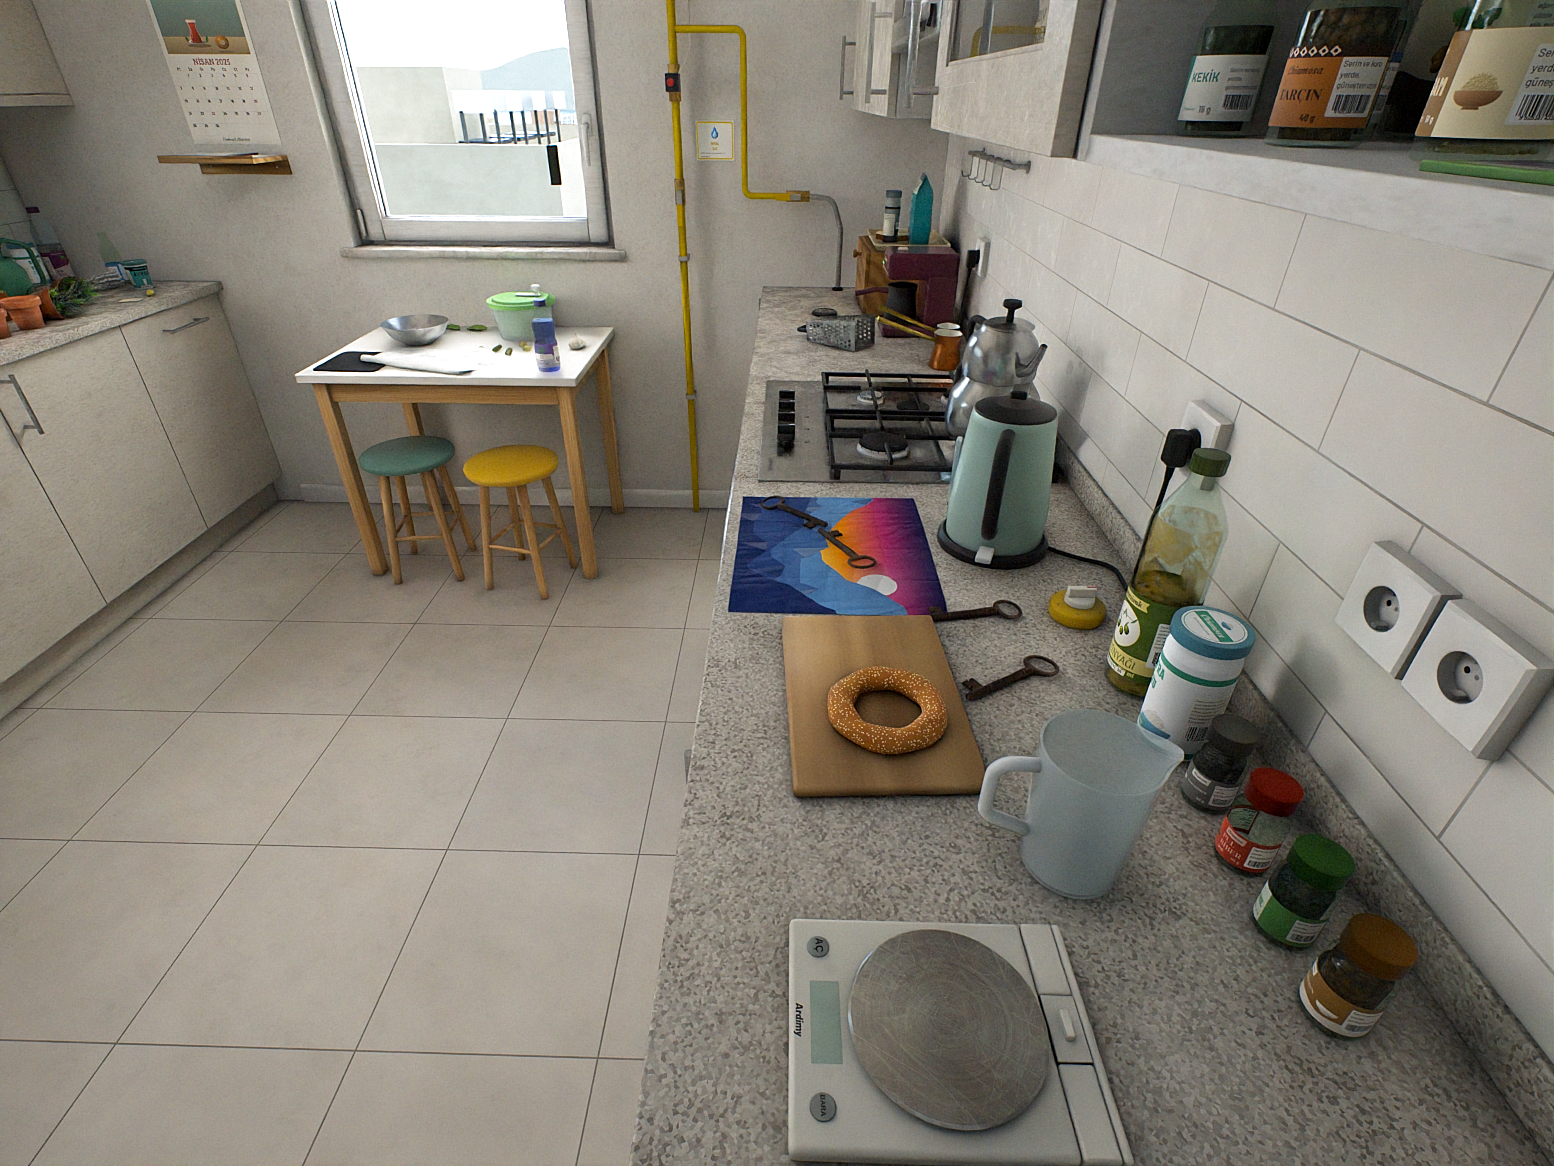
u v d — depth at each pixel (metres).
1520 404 0.544
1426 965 0.606
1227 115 0.498
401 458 2.583
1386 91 0.460
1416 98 0.479
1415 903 0.618
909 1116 0.515
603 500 3.291
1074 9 0.535
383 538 3.059
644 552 2.974
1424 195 0.261
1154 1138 0.519
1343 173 0.300
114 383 2.448
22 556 2.162
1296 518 0.780
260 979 1.537
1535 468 0.532
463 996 1.510
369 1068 1.398
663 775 2.002
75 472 2.319
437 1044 1.434
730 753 0.821
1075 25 0.538
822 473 1.418
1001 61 0.720
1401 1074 0.554
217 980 1.535
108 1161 1.275
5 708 2.182
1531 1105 0.520
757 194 2.610
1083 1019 0.570
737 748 0.827
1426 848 0.616
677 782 1.982
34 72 2.428
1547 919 0.519
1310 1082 0.549
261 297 2.889
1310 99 0.398
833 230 2.713
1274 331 0.821
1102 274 1.274
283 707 2.217
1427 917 0.606
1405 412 0.645
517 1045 1.433
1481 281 0.576
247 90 2.530
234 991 1.517
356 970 1.554
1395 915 0.637
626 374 3.010
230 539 3.047
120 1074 1.388
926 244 2.340
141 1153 1.285
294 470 3.270
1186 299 1.004
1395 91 0.496
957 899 0.673
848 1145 0.501
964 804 0.763
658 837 1.835
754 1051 0.565
